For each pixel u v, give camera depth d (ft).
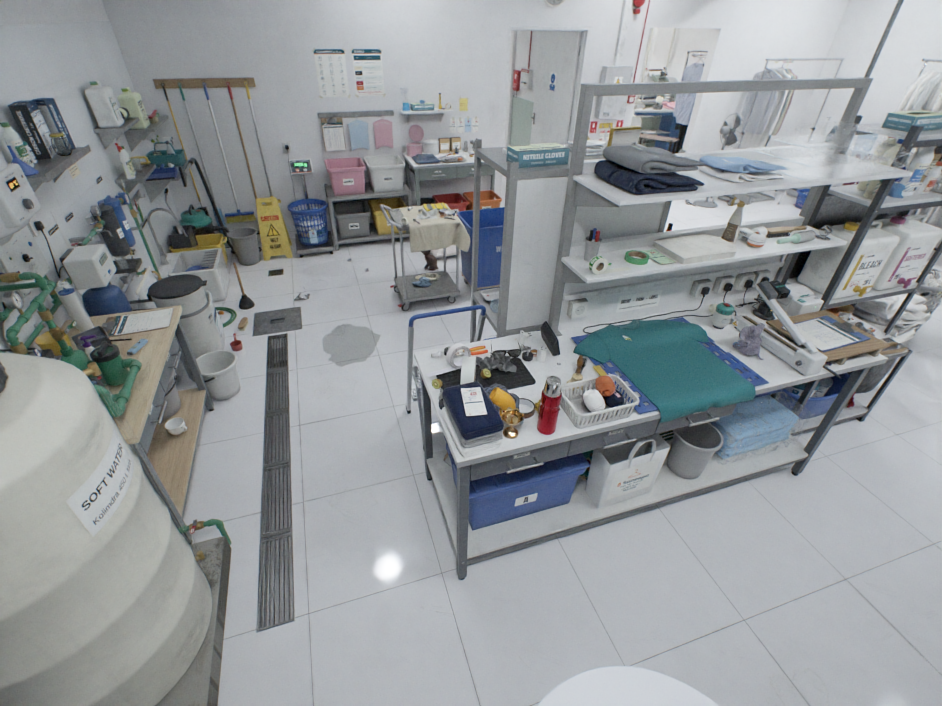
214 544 7.255
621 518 8.192
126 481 4.686
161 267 13.588
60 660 4.359
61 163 7.858
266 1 14.044
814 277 8.550
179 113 14.905
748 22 19.014
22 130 7.879
